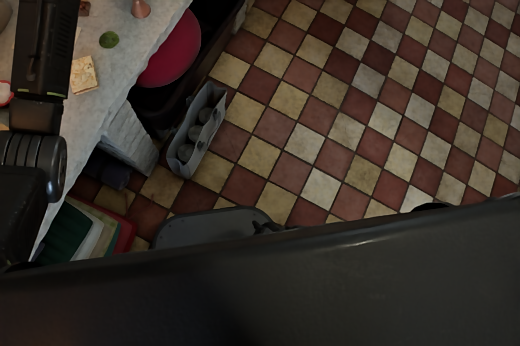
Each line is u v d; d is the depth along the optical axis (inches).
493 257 5.53
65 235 38.64
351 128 62.59
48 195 15.96
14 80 16.00
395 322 5.12
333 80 63.85
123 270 4.78
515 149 67.11
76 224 39.67
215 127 54.84
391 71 66.00
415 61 67.29
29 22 15.64
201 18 53.96
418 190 62.31
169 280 4.81
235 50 62.33
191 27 41.80
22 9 15.61
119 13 28.42
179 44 40.85
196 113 54.16
